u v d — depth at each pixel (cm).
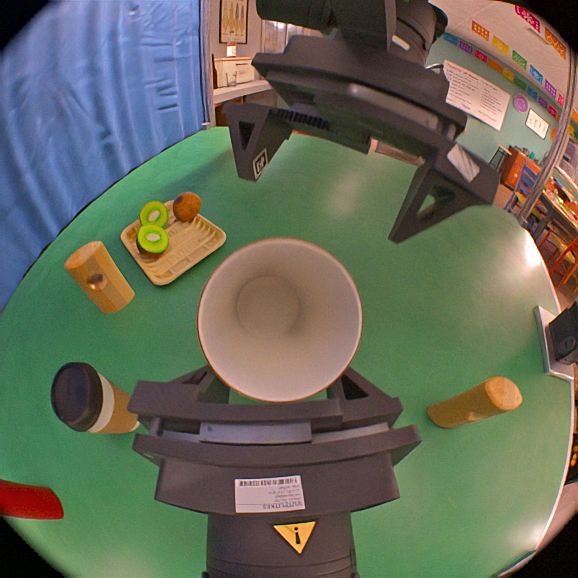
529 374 23.7
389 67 6.7
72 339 25.2
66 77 19.6
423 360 26.9
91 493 12.6
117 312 28.9
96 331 26.6
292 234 39.8
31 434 13.8
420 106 6.9
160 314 29.4
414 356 27.3
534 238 162.8
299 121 12.4
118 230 39.8
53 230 37.7
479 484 14.9
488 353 27.0
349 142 12.7
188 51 48.2
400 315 31.1
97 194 48.5
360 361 27.0
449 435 20.4
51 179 32.1
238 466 6.1
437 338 28.9
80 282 22.4
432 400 23.5
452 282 35.4
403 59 6.3
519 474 13.2
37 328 24.8
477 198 7.4
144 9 21.3
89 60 22.1
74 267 20.3
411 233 10.4
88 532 7.8
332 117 9.4
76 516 8.8
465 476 16.3
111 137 43.8
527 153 237.3
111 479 15.0
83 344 25.1
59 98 22.1
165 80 49.5
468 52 168.5
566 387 19.7
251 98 112.7
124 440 18.7
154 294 31.2
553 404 18.7
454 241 42.5
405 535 12.7
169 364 25.4
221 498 5.0
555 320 25.8
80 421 11.1
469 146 325.0
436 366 26.3
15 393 16.4
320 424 7.7
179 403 7.9
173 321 28.9
